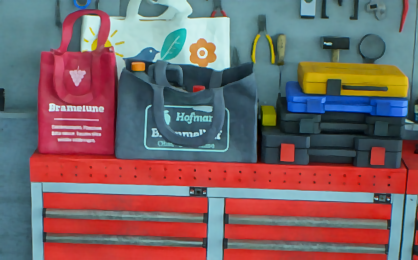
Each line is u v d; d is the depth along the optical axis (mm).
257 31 3822
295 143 3523
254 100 3490
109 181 3624
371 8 3743
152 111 3484
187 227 3653
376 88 3455
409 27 3763
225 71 3623
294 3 3776
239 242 3632
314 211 3593
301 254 3647
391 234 3594
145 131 3589
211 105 3550
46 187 3651
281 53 3809
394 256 3619
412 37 3774
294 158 3536
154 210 3643
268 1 3782
